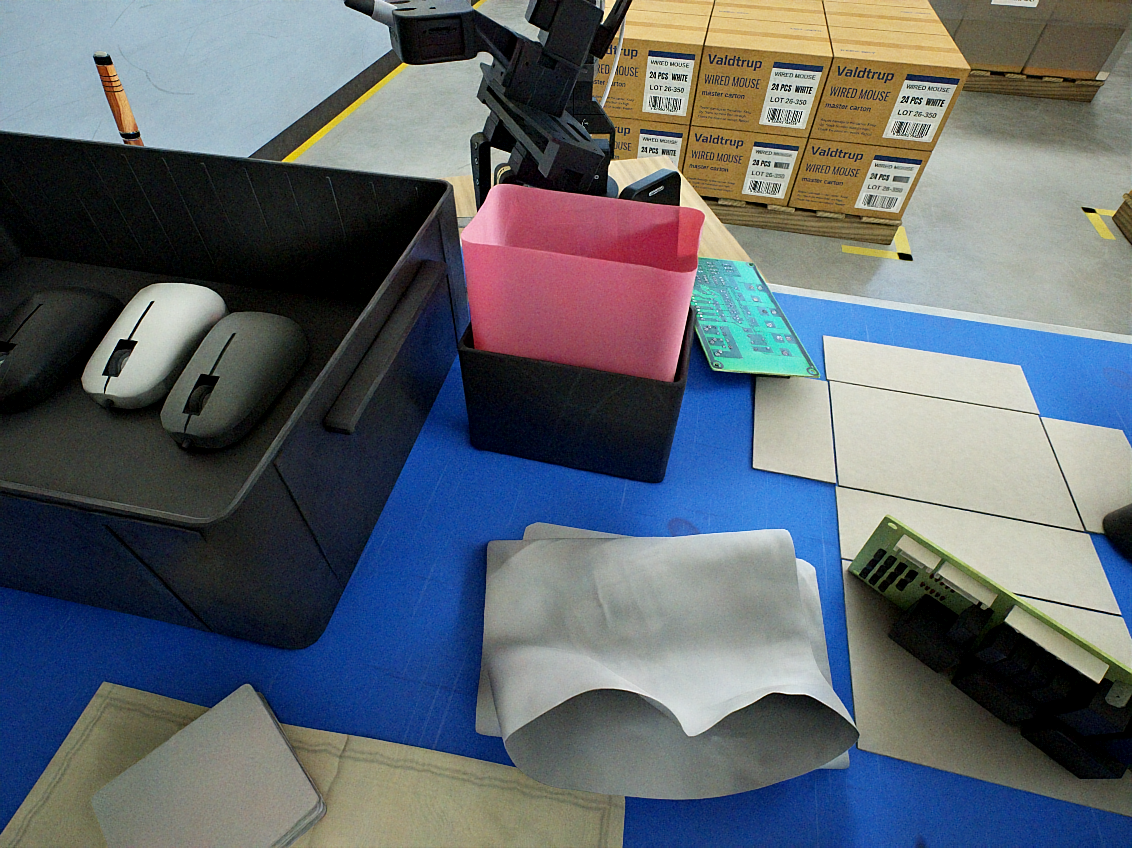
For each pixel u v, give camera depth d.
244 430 0.397
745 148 2.132
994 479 0.397
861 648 0.320
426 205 0.420
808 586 0.341
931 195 2.541
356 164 2.657
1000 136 2.956
